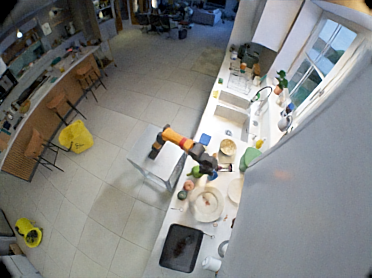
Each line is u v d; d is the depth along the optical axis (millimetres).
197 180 995
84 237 1284
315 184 161
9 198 1064
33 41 1554
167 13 3728
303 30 790
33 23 1138
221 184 996
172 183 1706
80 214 1428
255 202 343
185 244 770
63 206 1412
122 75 2826
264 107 1312
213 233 822
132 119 2260
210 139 1156
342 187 105
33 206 1232
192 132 2252
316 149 182
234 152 1070
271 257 177
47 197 1395
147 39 3926
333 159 137
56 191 1486
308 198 165
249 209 358
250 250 251
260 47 1859
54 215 1301
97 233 1360
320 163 164
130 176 1813
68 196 1504
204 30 4841
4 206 919
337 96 142
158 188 1786
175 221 842
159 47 3614
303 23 730
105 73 2718
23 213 1086
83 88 2308
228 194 947
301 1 581
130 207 1615
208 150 1118
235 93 1494
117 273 1136
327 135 161
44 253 918
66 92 1902
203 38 4282
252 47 1923
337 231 84
